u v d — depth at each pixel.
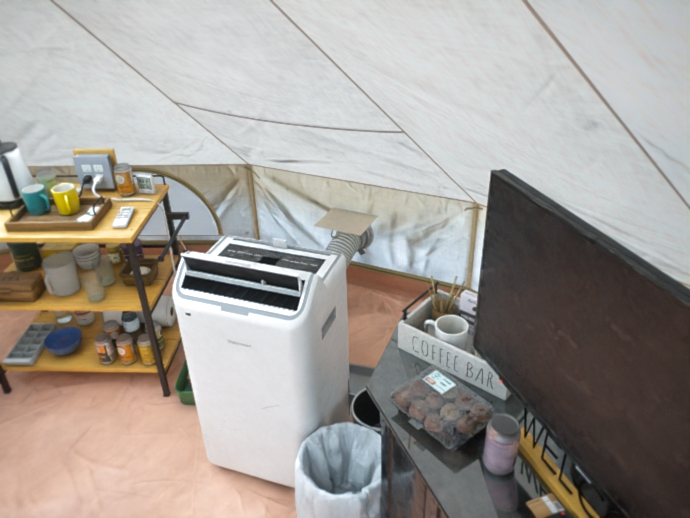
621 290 0.866
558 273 0.995
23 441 2.315
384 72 1.368
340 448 1.928
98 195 2.315
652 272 0.822
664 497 0.873
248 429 1.963
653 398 0.852
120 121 2.439
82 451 2.268
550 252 1.003
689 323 0.765
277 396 1.831
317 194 3.008
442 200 2.726
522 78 1.019
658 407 0.847
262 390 1.841
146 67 1.962
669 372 0.814
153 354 2.382
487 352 1.279
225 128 2.447
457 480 1.243
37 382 2.590
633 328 0.860
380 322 2.878
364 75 1.500
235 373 1.844
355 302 3.020
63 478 2.167
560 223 0.963
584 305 0.950
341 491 2.033
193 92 2.077
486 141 1.487
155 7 1.469
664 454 0.855
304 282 1.737
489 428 1.212
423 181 2.499
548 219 0.990
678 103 0.705
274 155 2.685
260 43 1.533
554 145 1.270
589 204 1.575
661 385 0.832
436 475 1.254
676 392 0.810
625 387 0.901
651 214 1.425
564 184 1.512
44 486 2.140
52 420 2.403
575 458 1.057
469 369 1.460
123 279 2.387
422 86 1.317
